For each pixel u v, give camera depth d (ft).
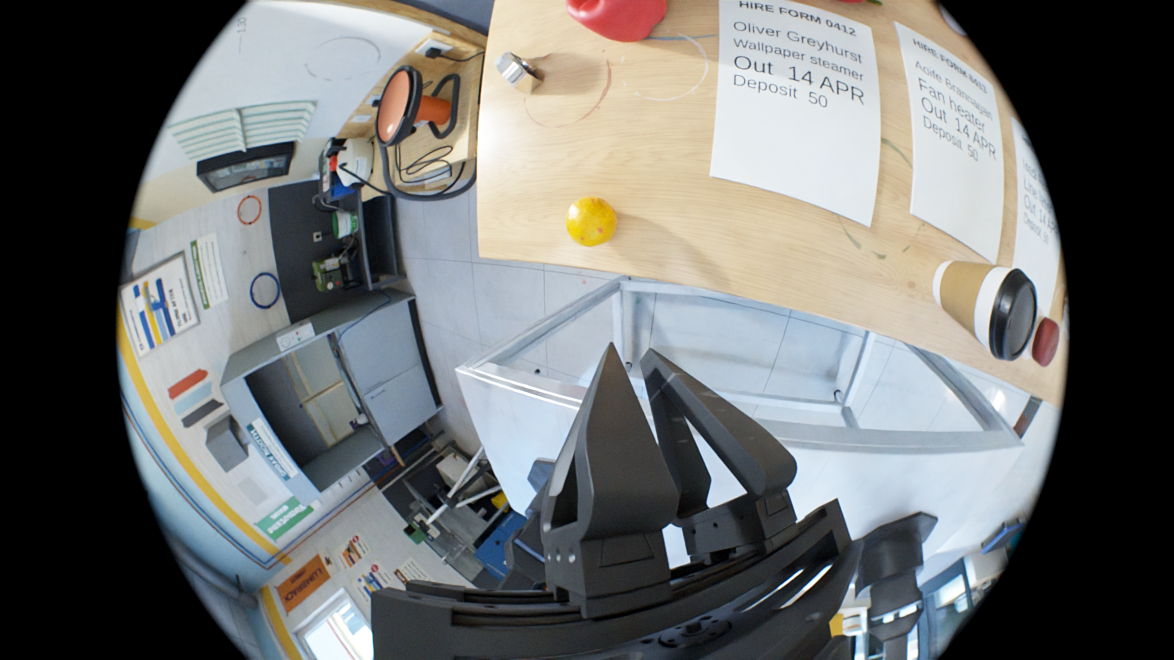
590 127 0.696
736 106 0.488
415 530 2.819
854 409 2.843
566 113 0.704
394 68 1.402
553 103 0.704
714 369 3.834
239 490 2.291
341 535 5.555
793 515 0.183
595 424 0.203
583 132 0.712
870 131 0.319
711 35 0.408
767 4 0.265
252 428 2.514
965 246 0.234
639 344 4.273
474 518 6.860
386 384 6.397
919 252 0.359
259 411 2.763
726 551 0.216
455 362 7.126
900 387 2.308
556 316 2.345
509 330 5.521
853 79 0.270
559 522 0.239
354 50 0.858
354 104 1.777
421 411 7.743
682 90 0.535
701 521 0.242
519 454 1.572
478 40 1.476
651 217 0.736
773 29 0.310
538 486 1.589
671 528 1.224
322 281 4.925
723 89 0.479
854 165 0.392
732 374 3.722
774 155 0.501
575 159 0.761
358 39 0.752
